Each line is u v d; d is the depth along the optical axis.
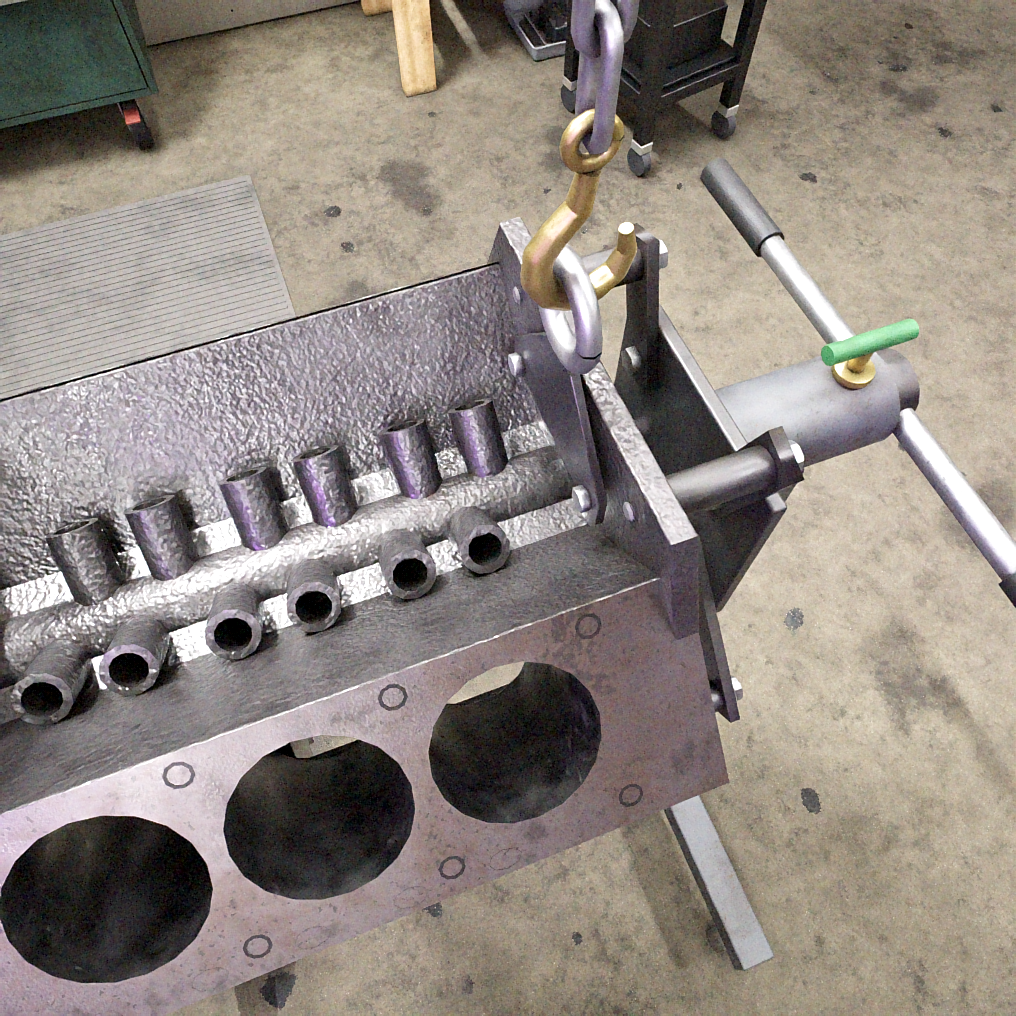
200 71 2.243
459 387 0.546
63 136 2.110
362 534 0.512
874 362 0.584
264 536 0.506
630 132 2.098
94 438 0.497
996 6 2.363
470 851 0.432
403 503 0.524
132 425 0.501
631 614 0.420
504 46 2.288
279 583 0.500
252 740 0.386
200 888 0.442
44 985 0.390
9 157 2.071
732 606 1.451
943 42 2.279
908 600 1.453
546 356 0.456
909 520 1.533
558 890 1.227
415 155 2.061
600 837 1.263
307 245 1.906
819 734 1.338
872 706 1.360
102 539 0.494
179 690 0.444
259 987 1.168
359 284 1.844
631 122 2.118
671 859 1.247
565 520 0.527
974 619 1.435
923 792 1.292
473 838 0.430
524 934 1.198
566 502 0.533
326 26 2.343
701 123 2.114
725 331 1.766
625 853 1.252
